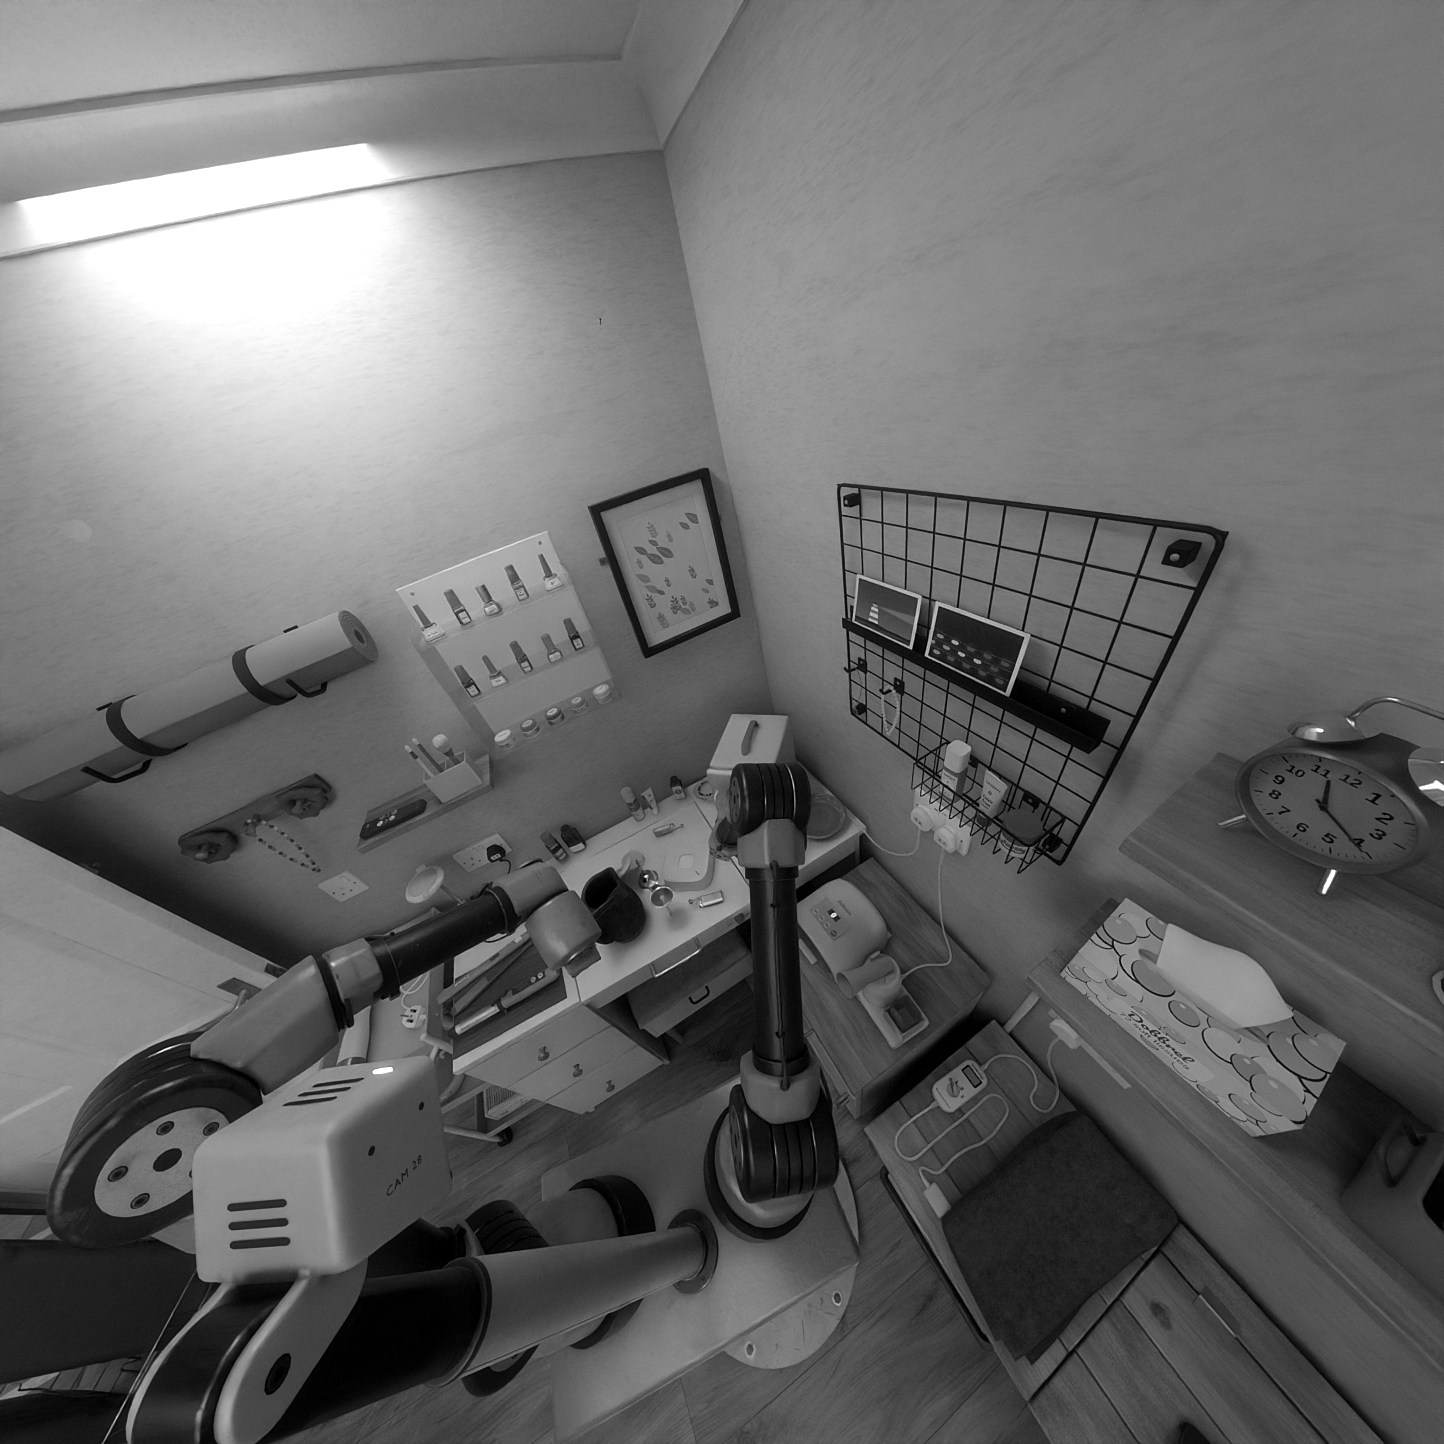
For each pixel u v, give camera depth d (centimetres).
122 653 67.2
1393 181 19.5
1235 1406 53.6
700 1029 152.1
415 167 56.4
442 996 96.0
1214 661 36.4
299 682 73.5
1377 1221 29.7
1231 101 22.5
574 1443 86.1
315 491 70.0
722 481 103.2
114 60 36.6
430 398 71.3
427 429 73.3
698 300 79.9
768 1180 47.6
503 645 98.4
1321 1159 34.7
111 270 48.8
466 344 69.9
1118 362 33.1
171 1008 84.7
